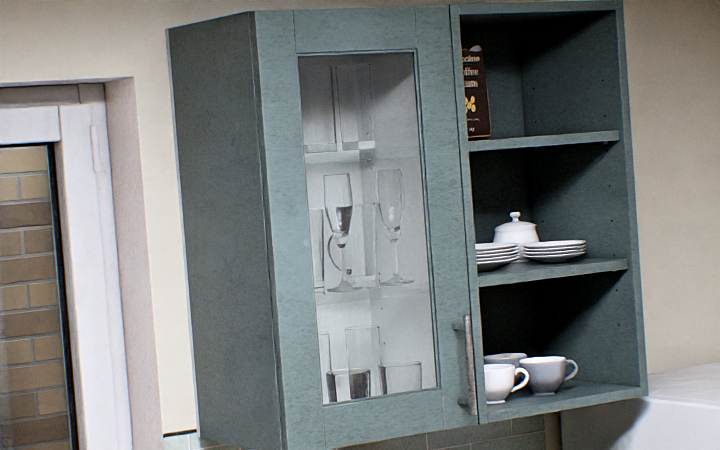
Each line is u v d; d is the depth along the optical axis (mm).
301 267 2990
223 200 3093
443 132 3131
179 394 3247
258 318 3024
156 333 3223
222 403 3165
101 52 3165
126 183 3265
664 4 3812
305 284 2994
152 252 3218
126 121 3241
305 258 2994
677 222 3835
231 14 3294
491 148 3198
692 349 3859
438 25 3124
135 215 3244
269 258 2975
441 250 3131
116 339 3319
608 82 3358
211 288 3161
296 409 2988
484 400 3180
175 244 3240
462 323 3155
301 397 2992
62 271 3280
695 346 3863
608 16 3341
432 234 3121
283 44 2970
